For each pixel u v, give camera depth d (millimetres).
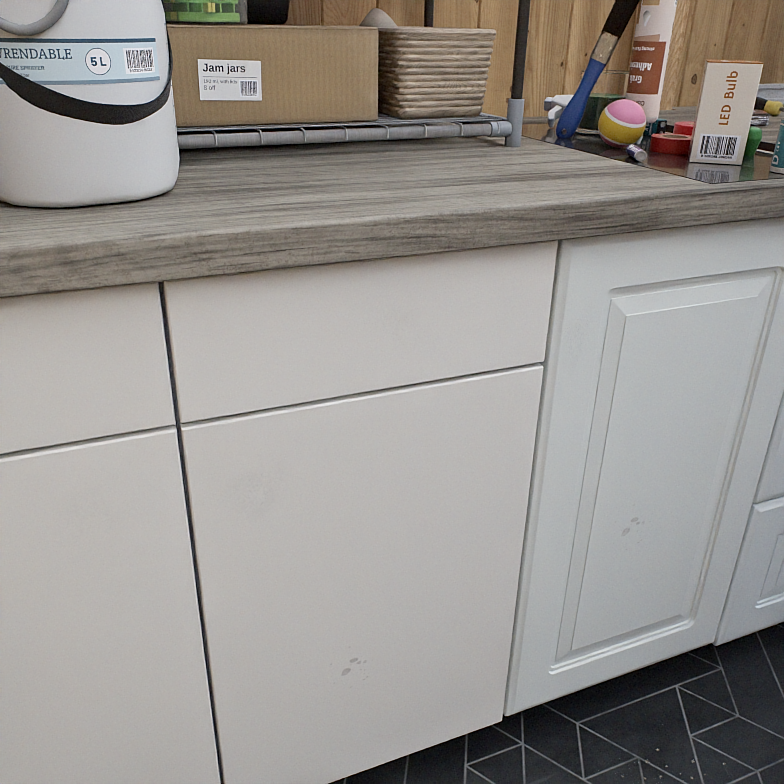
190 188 802
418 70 1034
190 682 876
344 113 1018
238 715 928
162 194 773
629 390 959
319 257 696
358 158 992
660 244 877
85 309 655
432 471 886
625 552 1095
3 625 751
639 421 990
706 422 1044
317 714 982
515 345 856
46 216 682
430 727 1086
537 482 967
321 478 828
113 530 755
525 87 1434
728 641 1320
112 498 740
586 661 1173
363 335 773
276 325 731
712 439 1065
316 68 980
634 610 1164
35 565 737
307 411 785
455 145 1109
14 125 666
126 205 726
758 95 1645
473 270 793
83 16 642
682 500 1096
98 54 660
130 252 629
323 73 986
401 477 871
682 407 1012
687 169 953
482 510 944
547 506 988
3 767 822
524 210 761
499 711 1135
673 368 973
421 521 912
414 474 877
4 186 696
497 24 1361
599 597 1115
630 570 1117
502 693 1119
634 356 937
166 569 798
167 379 711
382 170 916
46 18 625
